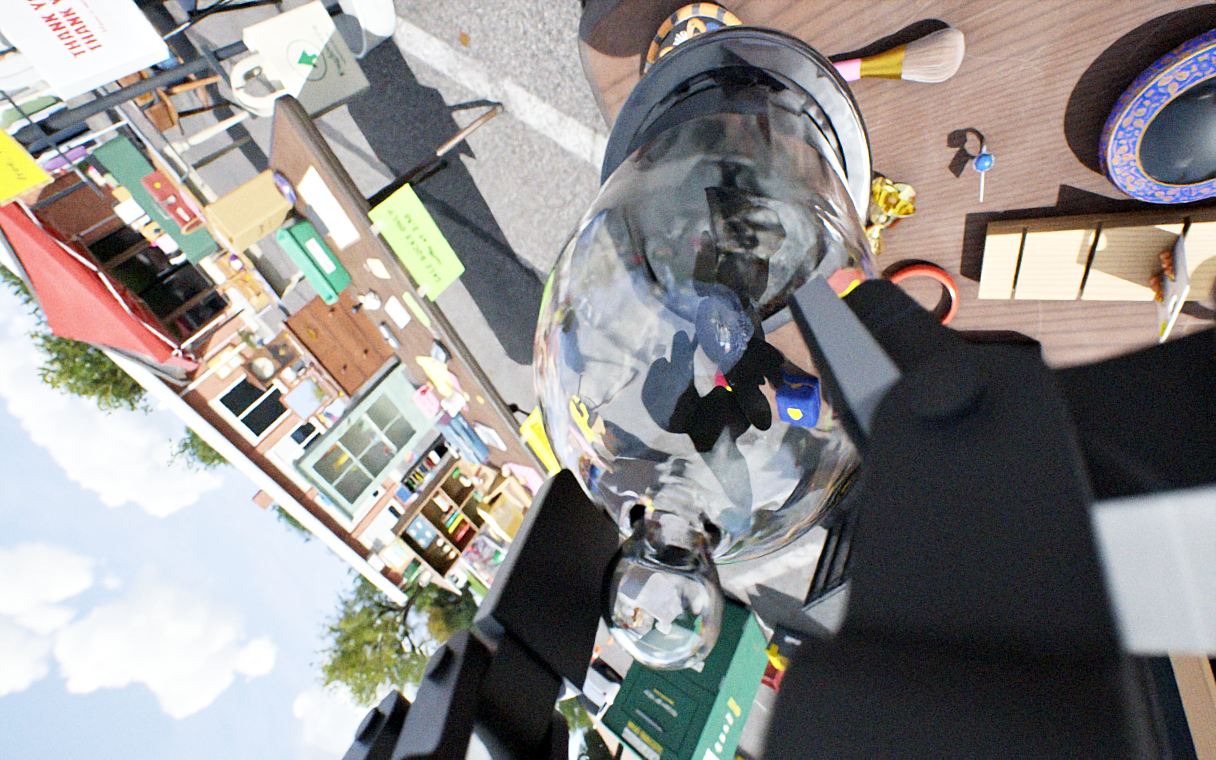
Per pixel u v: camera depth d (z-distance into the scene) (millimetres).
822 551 1987
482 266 2463
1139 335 341
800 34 358
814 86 145
